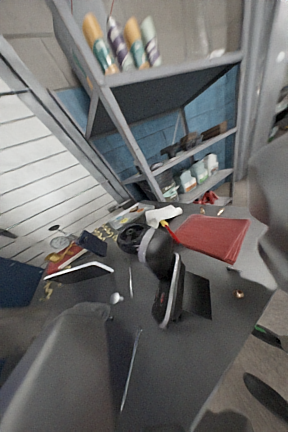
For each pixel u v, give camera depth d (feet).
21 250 2.343
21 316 0.676
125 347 0.474
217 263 0.611
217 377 0.333
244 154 5.057
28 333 0.654
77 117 2.132
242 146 4.680
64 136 2.013
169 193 2.717
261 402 1.271
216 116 4.065
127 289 0.702
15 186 1.933
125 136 1.477
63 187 2.309
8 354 0.558
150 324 0.506
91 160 2.432
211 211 1.020
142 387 0.372
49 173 2.104
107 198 2.901
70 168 2.244
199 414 0.300
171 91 2.092
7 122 1.644
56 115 1.806
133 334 0.500
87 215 2.807
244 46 1.897
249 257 0.571
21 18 1.479
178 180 3.091
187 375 0.357
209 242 0.723
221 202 4.330
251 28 2.785
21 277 1.322
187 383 0.345
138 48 1.405
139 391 0.368
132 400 0.359
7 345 0.575
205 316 0.435
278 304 1.854
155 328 0.487
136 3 1.966
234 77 3.518
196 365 0.365
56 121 1.932
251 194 0.209
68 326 0.178
